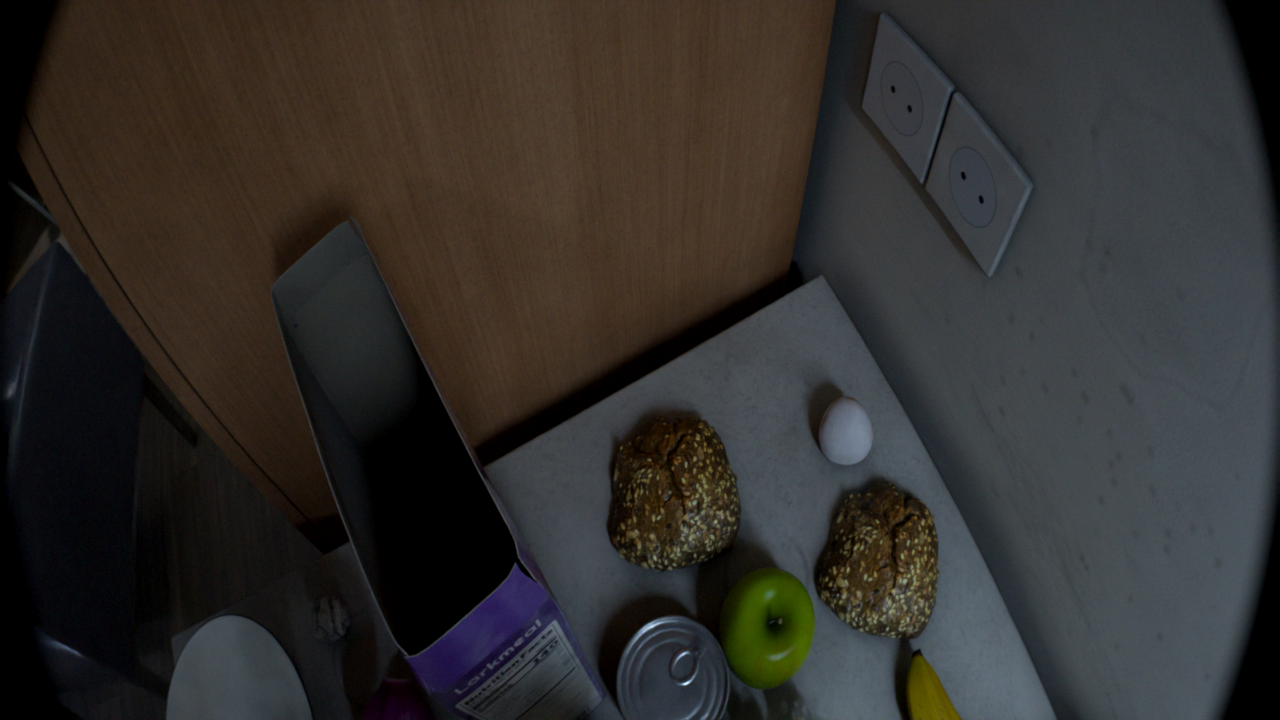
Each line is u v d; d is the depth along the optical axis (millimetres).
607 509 526
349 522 247
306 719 389
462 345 503
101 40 185
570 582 498
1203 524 242
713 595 489
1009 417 437
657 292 593
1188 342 240
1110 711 352
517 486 537
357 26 287
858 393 566
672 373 582
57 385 747
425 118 351
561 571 502
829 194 604
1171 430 266
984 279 425
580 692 372
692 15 399
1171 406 263
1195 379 239
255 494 1322
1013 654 441
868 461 535
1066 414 370
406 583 312
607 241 512
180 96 242
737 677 437
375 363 367
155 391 1203
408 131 350
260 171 305
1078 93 280
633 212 504
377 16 290
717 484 494
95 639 704
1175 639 272
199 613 1170
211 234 307
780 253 657
